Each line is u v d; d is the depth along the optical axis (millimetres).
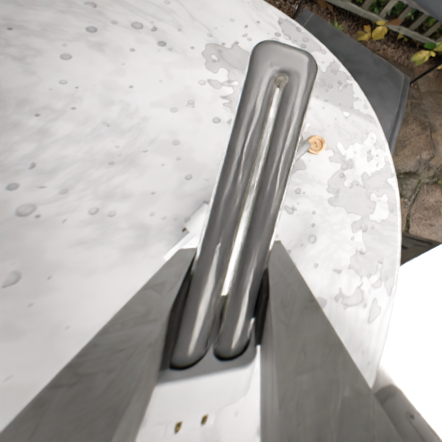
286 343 59
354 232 252
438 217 1231
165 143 200
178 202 191
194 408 72
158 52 222
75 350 143
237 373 76
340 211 252
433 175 1318
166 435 78
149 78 211
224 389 75
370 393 50
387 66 739
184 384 70
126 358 51
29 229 151
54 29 192
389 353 373
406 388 367
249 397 172
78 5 205
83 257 158
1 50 173
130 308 63
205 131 218
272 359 57
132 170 184
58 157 168
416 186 1235
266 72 78
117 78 200
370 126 312
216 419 161
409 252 489
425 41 1482
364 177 281
